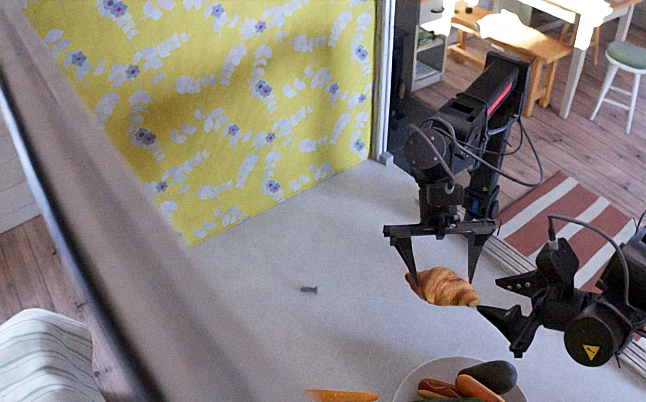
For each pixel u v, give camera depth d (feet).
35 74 0.885
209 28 3.199
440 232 2.568
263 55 3.578
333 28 3.828
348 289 3.817
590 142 9.783
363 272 3.933
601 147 9.663
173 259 0.518
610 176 9.000
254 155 4.040
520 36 9.955
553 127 10.152
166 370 0.424
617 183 8.850
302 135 4.246
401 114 9.682
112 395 6.028
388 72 4.324
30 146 0.672
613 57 9.344
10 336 4.461
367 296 3.767
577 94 11.159
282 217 4.380
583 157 9.421
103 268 0.509
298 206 4.475
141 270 0.536
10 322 4.745
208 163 3.798
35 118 0.727
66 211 0.573
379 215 4.379
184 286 0.492
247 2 3.261
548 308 2.065
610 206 8.361
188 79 3.312
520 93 3.139
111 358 6.429
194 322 0.485
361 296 3.768
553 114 10.512
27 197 8.159
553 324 2.060
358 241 4.167
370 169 4.825
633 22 14.500
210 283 0.495
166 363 0.430
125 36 2.872
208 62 3.336
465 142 2.630
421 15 9.824
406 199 4.519
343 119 4.444
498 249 3.979
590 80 11.679
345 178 4.736
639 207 8.369
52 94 0.784
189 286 0.492
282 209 4.451
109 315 0.466
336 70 4.085
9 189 7.861
